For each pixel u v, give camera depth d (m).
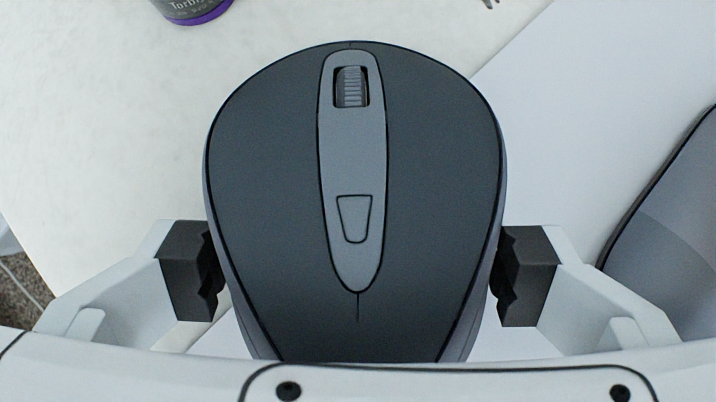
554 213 0.119
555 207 0.119
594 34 0.121
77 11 0.123
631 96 0.120
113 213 0.121
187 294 0.091
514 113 0.120
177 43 0.122
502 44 0.122
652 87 0.120
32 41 0.123
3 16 0.124
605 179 0.119
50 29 0.123
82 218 0.121
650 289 0.100
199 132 0.121
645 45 0.120
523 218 0.119
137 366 0.052
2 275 0.871
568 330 0.085
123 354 0.054
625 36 0.121
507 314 0.092
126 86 0.122
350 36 0.122
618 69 0.120
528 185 0.119
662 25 0.121
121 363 0.052
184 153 0.121
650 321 0.068
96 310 0.070
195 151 0.121
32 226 0.121
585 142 0.120
